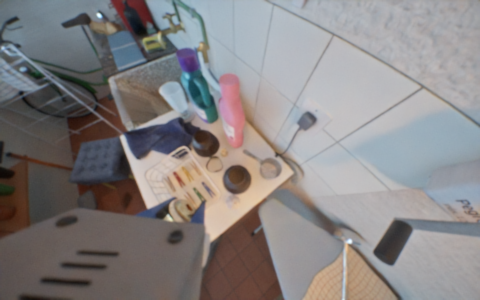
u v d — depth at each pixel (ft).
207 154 1.492
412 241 0.838
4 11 2.639
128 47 2.824
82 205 3.892
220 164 1.523
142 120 2.194
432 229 0.478
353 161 0.887
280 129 1.410
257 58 1.084
